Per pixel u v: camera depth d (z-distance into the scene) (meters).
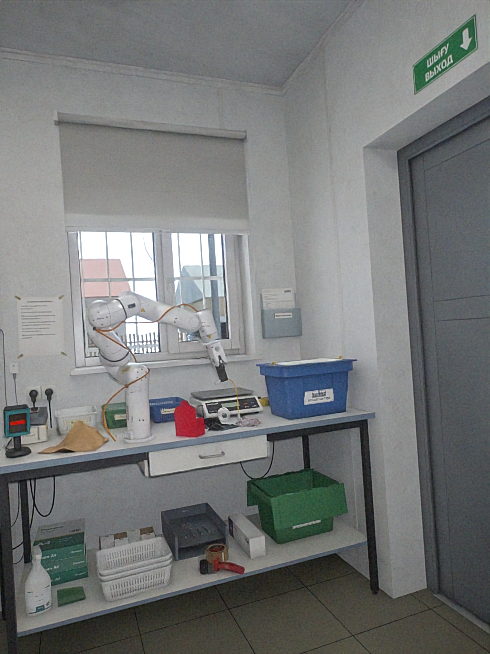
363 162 2.106
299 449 2.775
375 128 2.012
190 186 2.570
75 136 2.367
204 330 1.888
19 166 2.281
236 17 2.150
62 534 2.075
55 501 2.289
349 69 2.166
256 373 2.692
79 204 2.358
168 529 2.214
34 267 2.290
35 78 2.320
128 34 2.220
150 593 1.825
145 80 2.517
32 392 2.216
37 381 2.278
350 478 2.355
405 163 2.121
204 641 1.876
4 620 2.112
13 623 1.597
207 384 2.585
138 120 2.497
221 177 2.639
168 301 2.651
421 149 2.019
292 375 2.039
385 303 2.122
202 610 2.089
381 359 2.104
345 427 2.100
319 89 2.423
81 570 1.975
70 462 1.656
